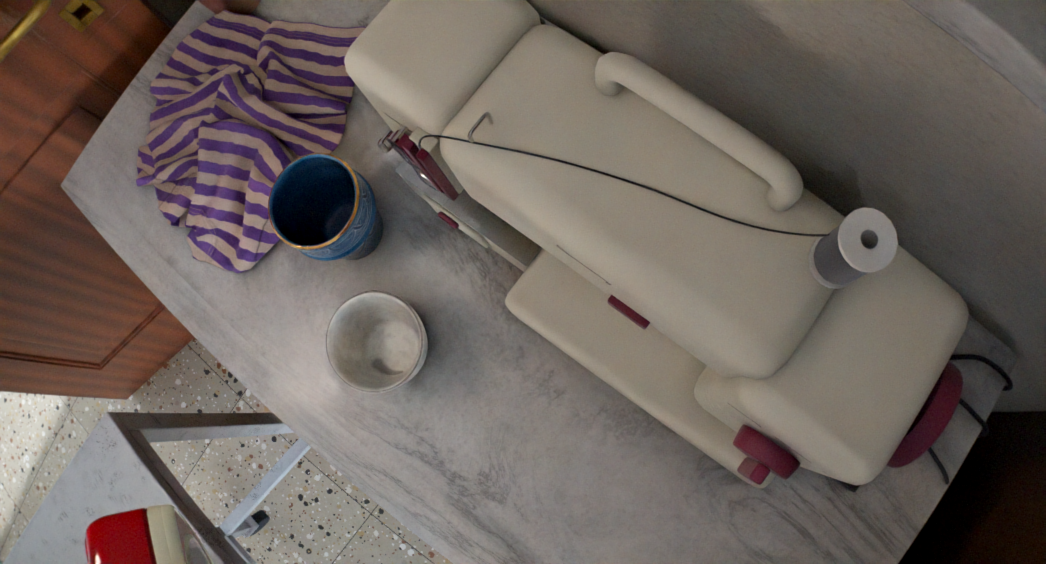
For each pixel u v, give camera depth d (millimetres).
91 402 1516
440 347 610
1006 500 598
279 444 1452
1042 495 537
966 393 552
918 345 313
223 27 678
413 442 595
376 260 631
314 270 635
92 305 1111
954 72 356
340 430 603
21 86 642
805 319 311
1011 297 514
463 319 613
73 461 620
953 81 364
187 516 602
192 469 1458
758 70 524
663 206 325
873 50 399
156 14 734
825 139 542
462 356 606
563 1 643
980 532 607
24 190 775
